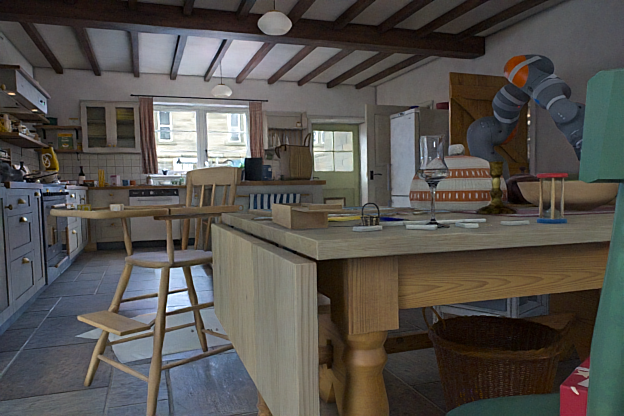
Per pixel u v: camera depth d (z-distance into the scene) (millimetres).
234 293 1166
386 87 7635
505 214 1184
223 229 1294
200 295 3498
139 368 2086
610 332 366
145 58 6092
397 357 2164
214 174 2024
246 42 5492
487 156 2454
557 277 909
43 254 3443
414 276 811
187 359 1723
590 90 333
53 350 2344
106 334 1901
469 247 770
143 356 2219
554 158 4575
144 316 2927
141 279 4169
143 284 3944
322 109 7698
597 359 380
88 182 6200
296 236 779
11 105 3913
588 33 4166
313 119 7644
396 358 2152
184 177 7077
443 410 1654
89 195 6152
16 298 2726
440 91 6266
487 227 854
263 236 998
